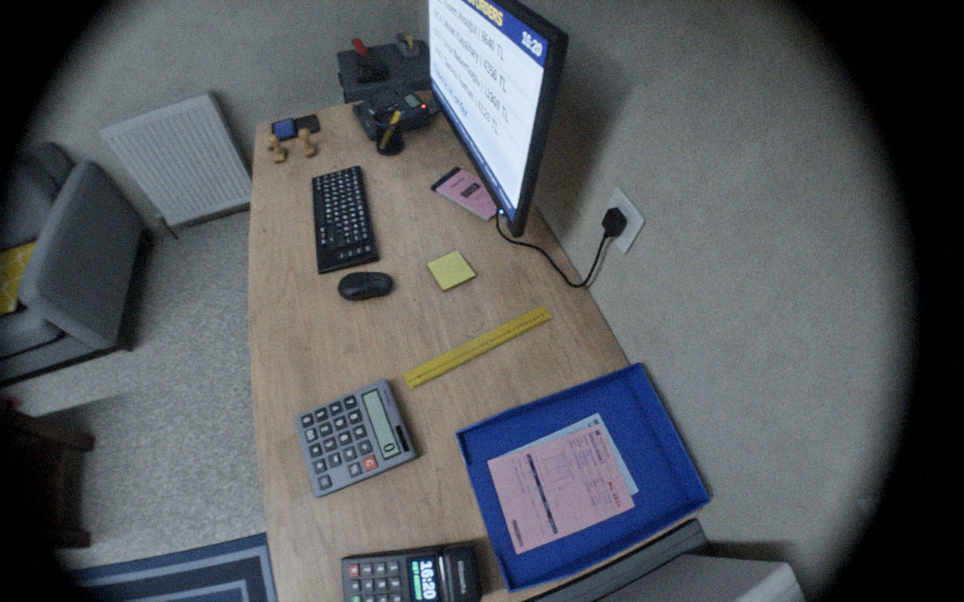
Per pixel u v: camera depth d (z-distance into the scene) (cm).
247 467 120.8
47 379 132.6
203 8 104.0
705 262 43.2
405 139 100.3
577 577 51.9
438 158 95.7
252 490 116.8
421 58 126.8
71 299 106.1
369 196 87.4
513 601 45.8
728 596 30.7
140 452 120.2
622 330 66.1
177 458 120.4
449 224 82.8
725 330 42.4
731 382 43.0
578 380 63.9
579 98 58.3
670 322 52.7
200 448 123.1
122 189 148.1
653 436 58.1
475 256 78.0
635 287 59.2
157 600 93.5
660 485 53.8
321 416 57.6
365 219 79.9
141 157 131.5
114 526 104.8
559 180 73.5
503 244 79.9
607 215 56.3
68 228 109.0
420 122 101.2
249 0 108.2
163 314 153.1
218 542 106.6
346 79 117.5
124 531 104.4
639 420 59.6
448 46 66.0
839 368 28.1
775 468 37.5
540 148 47.6
